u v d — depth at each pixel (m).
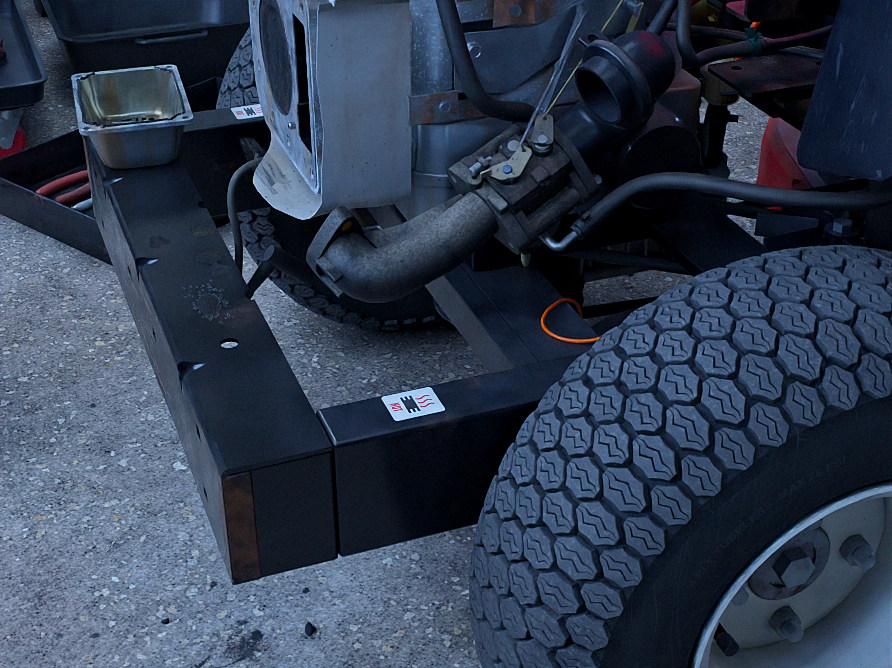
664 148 1.044
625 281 1.780
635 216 1.151
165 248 1.158
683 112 1.116
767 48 1.011
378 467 0.946
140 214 1.211
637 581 0.830
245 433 0.935
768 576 0.993
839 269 0.892
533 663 0.878
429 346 1.650
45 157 2.018
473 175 0.992
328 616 1.262
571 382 0.897
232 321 1.058
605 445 0.846
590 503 0.841
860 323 0.842
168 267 1.130
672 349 0.860
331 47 0.980
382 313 1.620
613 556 0.832
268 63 1.122
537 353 1.021
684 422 0.825
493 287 1.103
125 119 1.380
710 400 0.825
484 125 1.058
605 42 0.945
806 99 1.084
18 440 1.494
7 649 1.229
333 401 1.554
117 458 1.466
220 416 0.952
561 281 1.217
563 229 1.132
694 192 1.213
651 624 0.853
